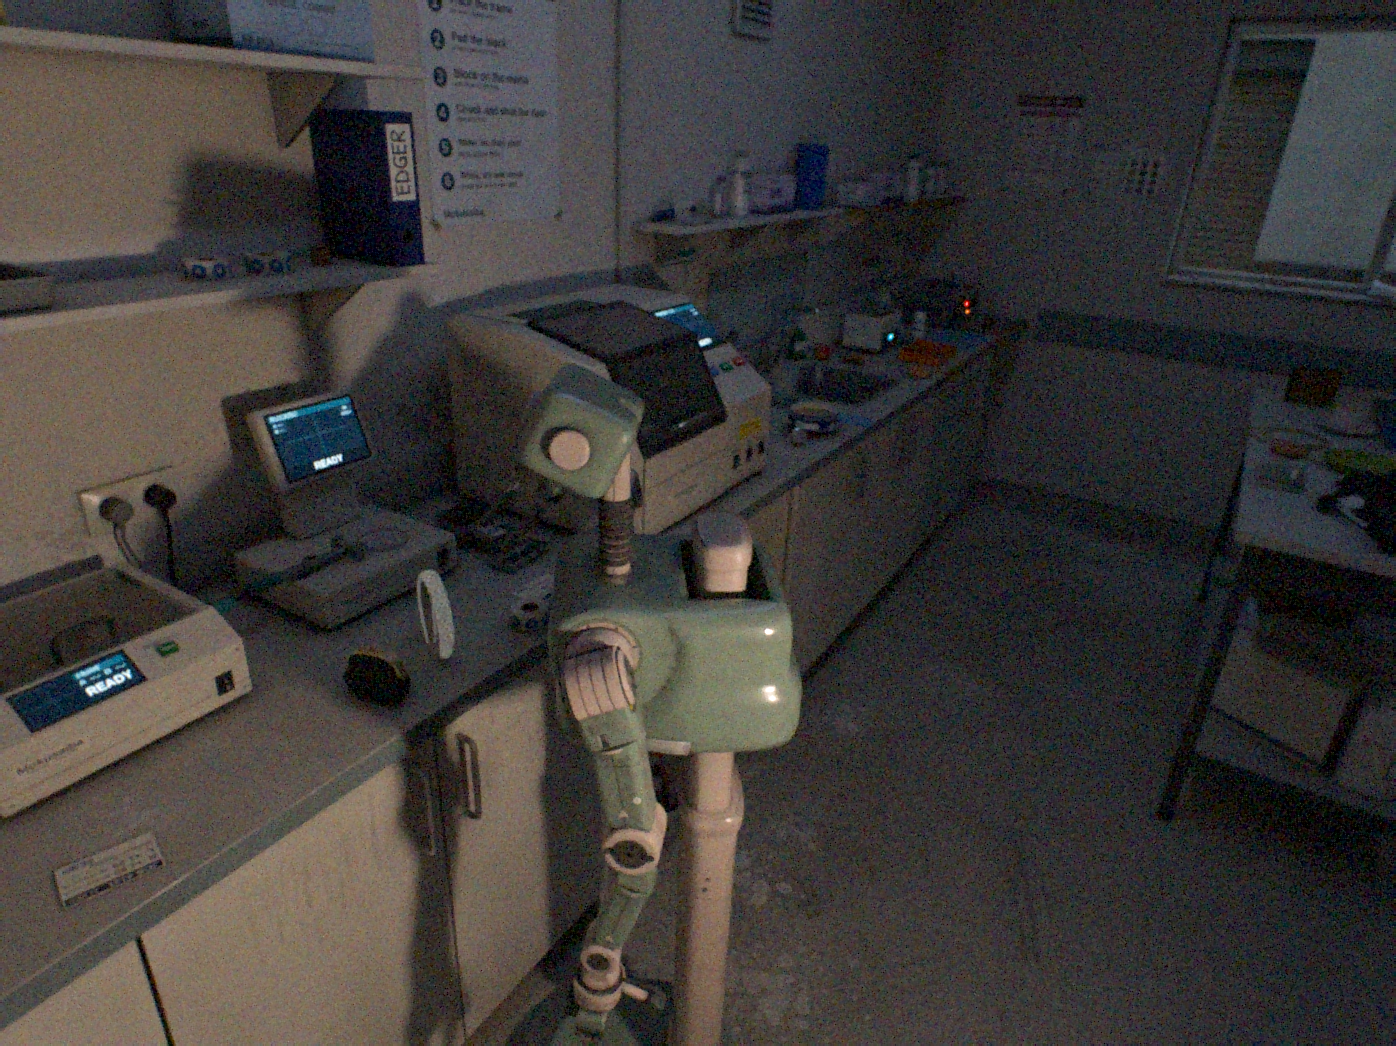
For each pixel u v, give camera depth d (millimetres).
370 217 1568
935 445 3542
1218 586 3253
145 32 1327
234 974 1143
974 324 4220
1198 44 3733
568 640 1031
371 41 1435
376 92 1684
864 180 3801
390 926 1386
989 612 3455
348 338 1768
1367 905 2178
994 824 2383
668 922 2046
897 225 4285
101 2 1270
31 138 1239
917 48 3941
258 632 1483
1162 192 3977
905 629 3310
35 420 1331
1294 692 2294
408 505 1993
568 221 2242
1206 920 2115
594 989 1150
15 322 1093
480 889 1574
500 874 1617
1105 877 2226
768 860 2232
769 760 2588
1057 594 3617
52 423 1351
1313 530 2072
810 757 2608
